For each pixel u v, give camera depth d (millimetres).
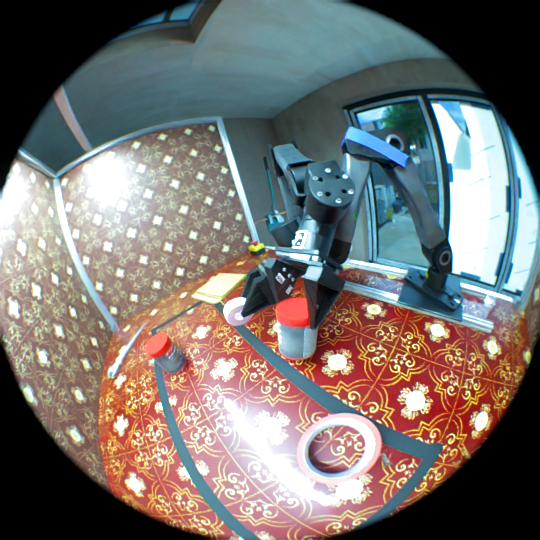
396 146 183
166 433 177
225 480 99
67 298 304
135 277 678
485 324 129
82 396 150
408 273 395
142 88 453
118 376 317
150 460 103
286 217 2442
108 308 589
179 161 692
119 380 302
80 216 422
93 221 481
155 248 724
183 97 827
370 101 924
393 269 452
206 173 802
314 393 236
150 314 657
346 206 178
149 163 596
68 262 371
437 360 175
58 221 310
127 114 632
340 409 192
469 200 675
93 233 493
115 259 595
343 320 374
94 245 507
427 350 206
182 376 325
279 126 1884
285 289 304
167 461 115
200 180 793
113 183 505
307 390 246
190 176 753
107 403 211
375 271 502
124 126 756
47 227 223
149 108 738
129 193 576
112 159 458
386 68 442
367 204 1706
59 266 295
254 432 189
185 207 780
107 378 302
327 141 1526
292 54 536
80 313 363
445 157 695
